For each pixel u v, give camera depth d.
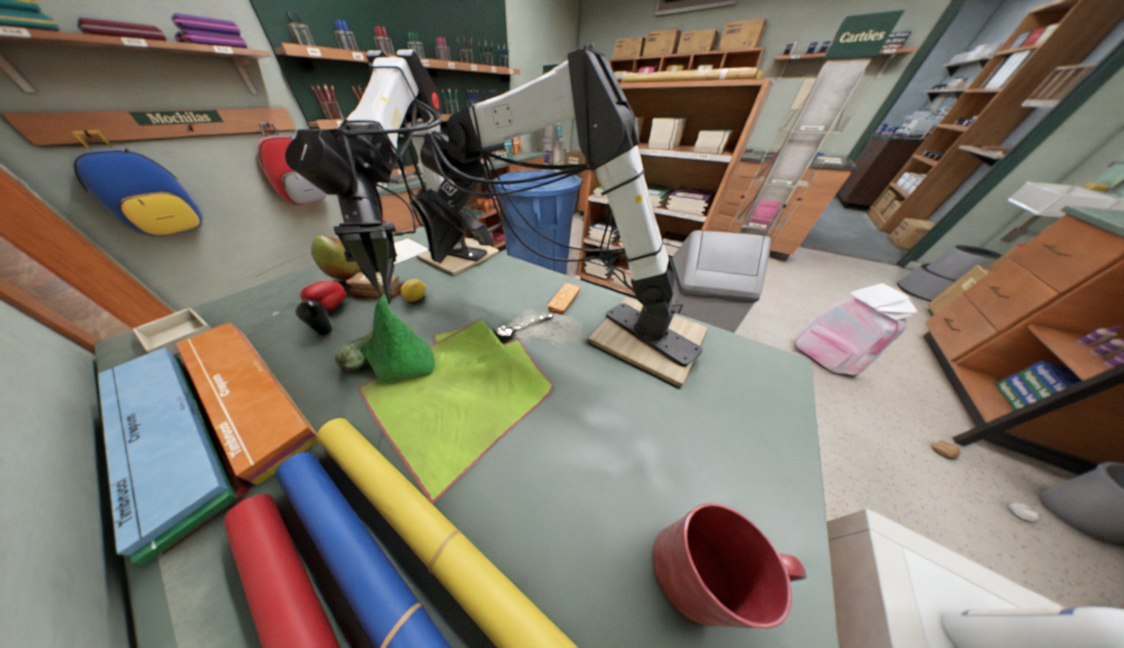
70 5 1.006
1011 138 2.582
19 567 0.246
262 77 1.434
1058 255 1.329
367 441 0.372
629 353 0.514
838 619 0.334
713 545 0.296
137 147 1.223
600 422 0.420
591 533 0.313
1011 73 2.560
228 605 0.269
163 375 0.442
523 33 2.608
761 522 0.320
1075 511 1.053
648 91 1.690
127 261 1.316
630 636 0.253
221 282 1.604
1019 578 0.956
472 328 0.584
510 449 0.388
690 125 1.661
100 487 0.367
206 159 1.389
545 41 2.860
